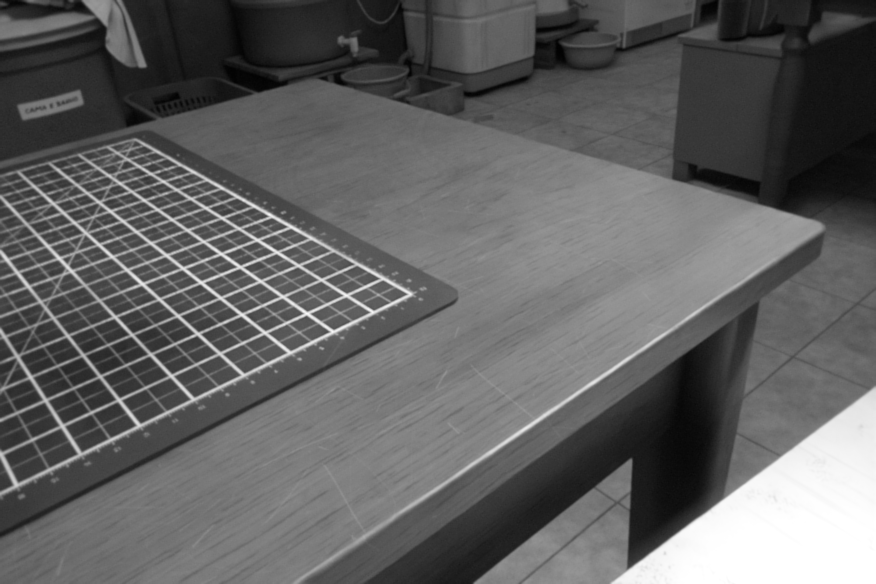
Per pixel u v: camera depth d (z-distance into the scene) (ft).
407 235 1.565
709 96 7.394
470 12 10.600
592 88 11.288
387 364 1.173
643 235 1.487
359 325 1.261
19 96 5.752
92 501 0.962
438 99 10.406
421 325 1.263
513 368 1.140
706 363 1.528
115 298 1.404
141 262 1.527
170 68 9.897
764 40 6.968
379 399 1.099
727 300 1.286
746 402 4.893
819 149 7.532
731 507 1.468
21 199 1.884
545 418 1.042
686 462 1.683
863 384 4.962
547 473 1.355
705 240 1.450
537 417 1.040
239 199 1.779
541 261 1.425
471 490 0.981
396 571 1.159
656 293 1.296
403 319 1.267
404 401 1.091
